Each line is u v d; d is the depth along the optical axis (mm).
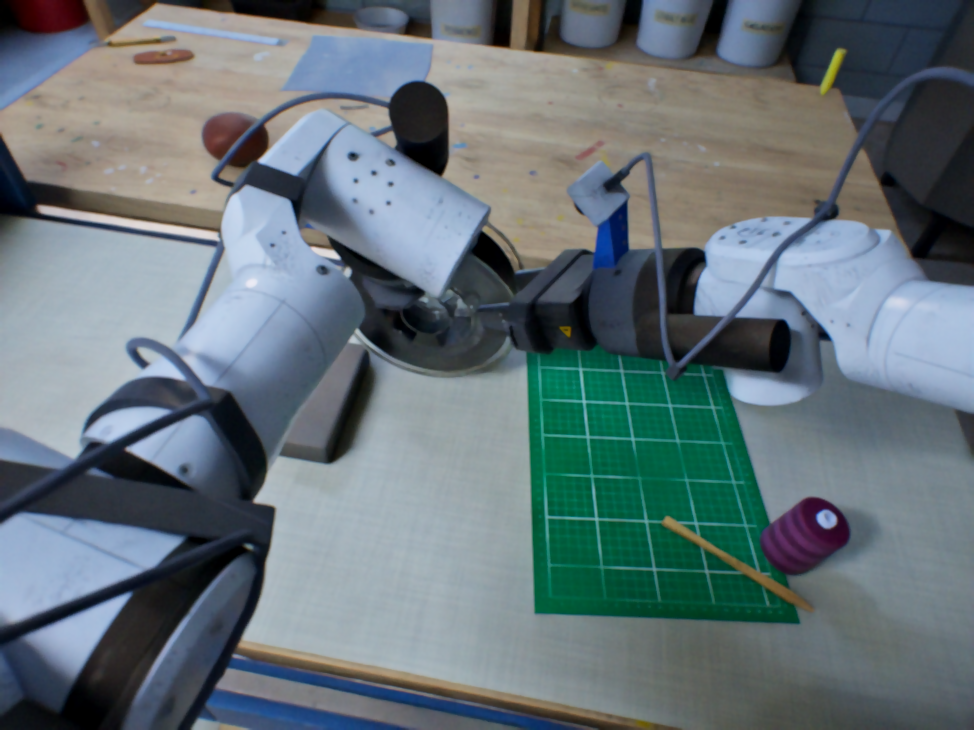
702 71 2691
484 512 653
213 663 235
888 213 1056
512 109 1232
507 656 561
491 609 588
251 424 283
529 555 625
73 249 893
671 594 602
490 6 2656
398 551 621
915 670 572
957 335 327
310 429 672
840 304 369
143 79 1234
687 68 2692
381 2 3116
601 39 2749
